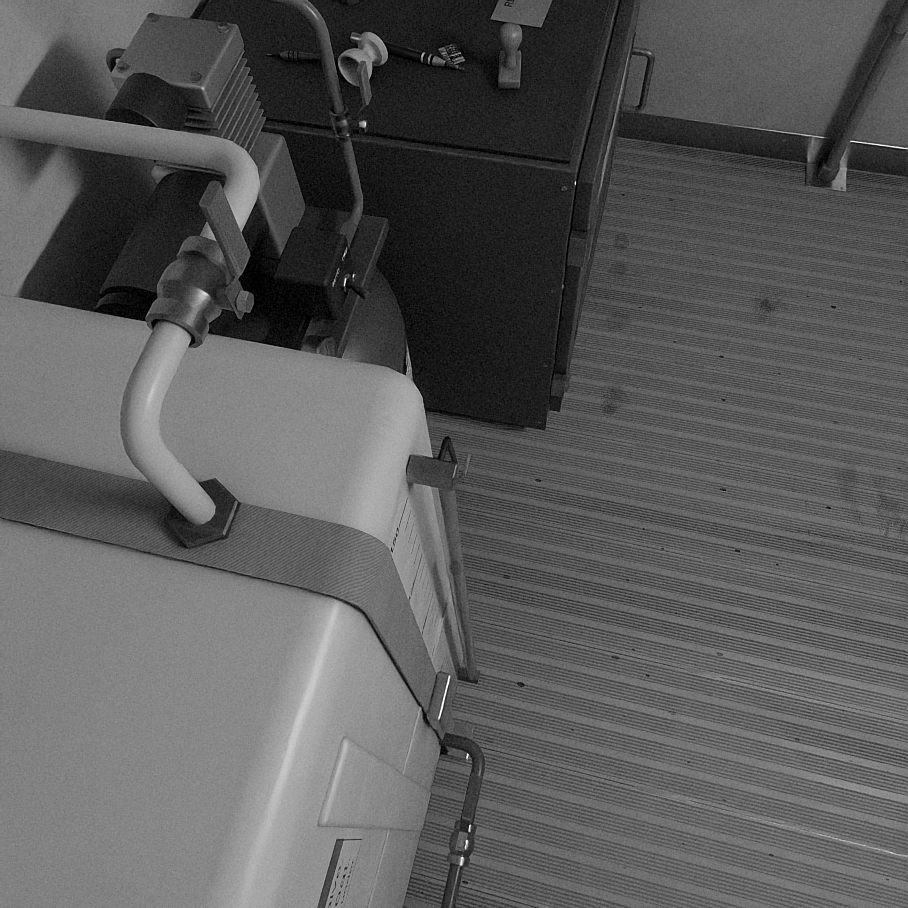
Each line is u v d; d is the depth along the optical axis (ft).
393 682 2.348
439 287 4.253
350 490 1.802
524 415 5.297
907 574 5.072
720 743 4.676
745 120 6.432
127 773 1.547
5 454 1.855
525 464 5.536
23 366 1.986
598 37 3.628
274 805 1.534
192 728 1.579
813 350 5.839
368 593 1.735
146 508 1.777
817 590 5.052
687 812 4.521
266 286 3.242
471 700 4.848
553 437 5.620
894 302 5.989
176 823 1.504
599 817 4.526
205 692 1.609
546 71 3.543
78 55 3.202
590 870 4.414
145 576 1.725
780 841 4.435
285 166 3.114
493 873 4.425
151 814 1.512
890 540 5.173
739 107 6.340
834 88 6.001
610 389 5.767
